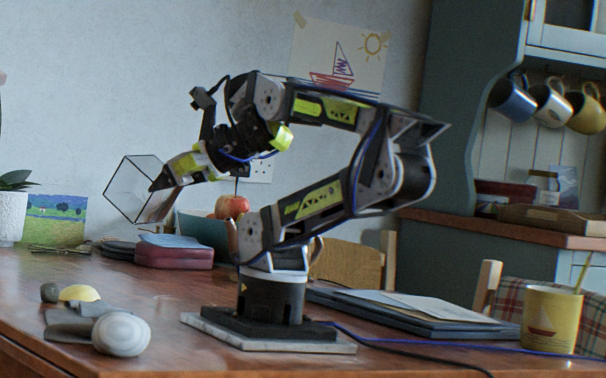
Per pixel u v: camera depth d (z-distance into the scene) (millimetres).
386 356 1545
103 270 2082
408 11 2805
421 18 2826
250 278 1555
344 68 2737
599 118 2757
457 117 2706
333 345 1520
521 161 2980
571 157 3060
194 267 2227
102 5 2436
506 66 2585
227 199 2357
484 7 2655
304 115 1494
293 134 2694
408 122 1329
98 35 2440
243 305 1604
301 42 2674
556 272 2419
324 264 2694
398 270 2836
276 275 1536
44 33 2384
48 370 1376
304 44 2678
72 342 1399
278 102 1543
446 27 2757
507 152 2955
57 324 1429
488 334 1769
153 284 1976
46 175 2423
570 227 2443
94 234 2490
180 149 2562
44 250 2238
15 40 2357
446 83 2745
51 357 1371
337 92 1423
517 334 1797
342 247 2714
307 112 1487
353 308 1874
